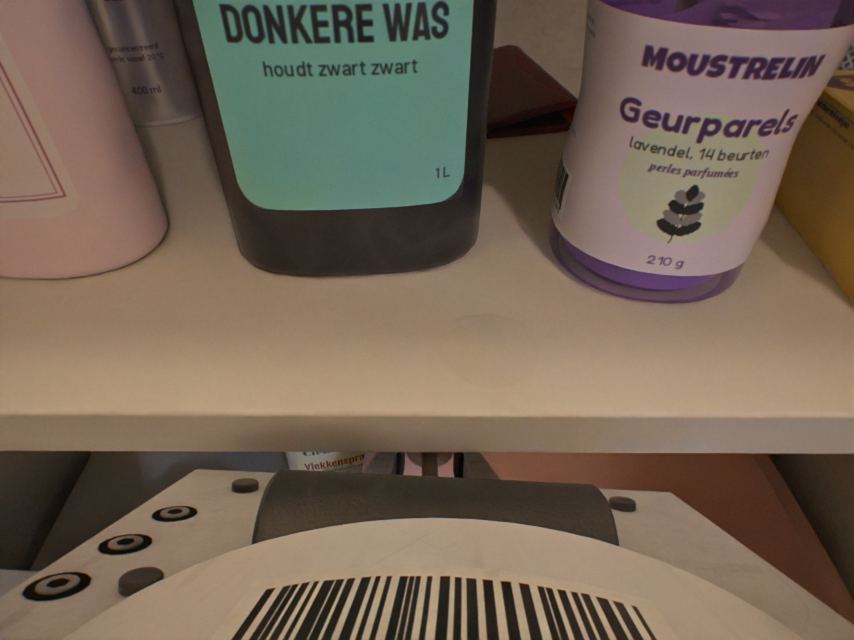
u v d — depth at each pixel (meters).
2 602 0.075
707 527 0.116
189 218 0.226
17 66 0.150
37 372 0.162
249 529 0.104
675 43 0.135
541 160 0.267
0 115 0.155
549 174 0.256
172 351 0.169
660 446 0.162
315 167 0.166
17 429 0.156
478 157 0.179
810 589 0.412
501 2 0.348
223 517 0.109
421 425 0.155
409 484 0.100
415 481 0.102
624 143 0.159
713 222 0.163
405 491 0.098
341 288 0.192
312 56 0.145
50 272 0.190
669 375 0.163
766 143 0.150
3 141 0.159
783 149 0.155
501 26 0.357
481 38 0.153
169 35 0.273
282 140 0.160
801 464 0.474
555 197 0.196
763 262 0.205
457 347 0.171
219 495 0.122
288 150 0.162
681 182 0.157
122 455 0.637
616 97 0.154
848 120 0.194
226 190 0.180
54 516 0.608
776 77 0.135
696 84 0.139
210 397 0.155
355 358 0.167
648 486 0.586
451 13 0.143
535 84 0.301
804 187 0.217
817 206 0.208
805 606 0.084
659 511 0.125
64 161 0.169
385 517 0.094
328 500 0.096
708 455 0.525
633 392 0.158
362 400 0.155
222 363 0.165
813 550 0.418
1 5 0.142
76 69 0.160
